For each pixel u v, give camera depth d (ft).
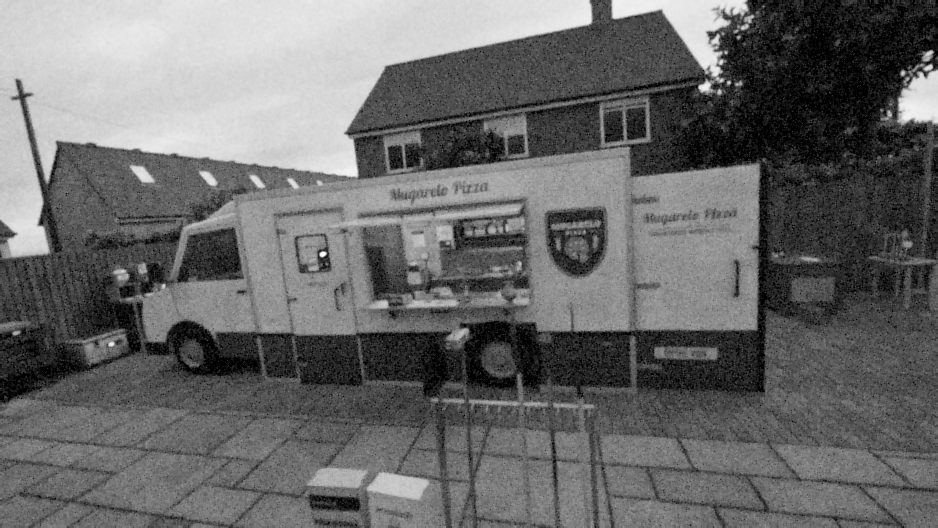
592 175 10.959
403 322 13.202
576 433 10.003
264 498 8.666
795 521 6.845
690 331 11.207
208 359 16.139
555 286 11.711
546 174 11.269
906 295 16.373
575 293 11.593
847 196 19.282
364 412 12.092
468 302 11.903
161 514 8.470
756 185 10.187
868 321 15.708
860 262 19.570
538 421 10.710
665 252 11.067
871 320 15.769
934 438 8.606
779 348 13.942
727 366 11.073
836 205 19.465
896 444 8.529
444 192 12.125
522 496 8.020
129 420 13.007
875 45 20.888
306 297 14.038
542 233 11.562
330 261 13.550
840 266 16.227
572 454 9.192
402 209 12.463
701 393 11.383
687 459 8.663
